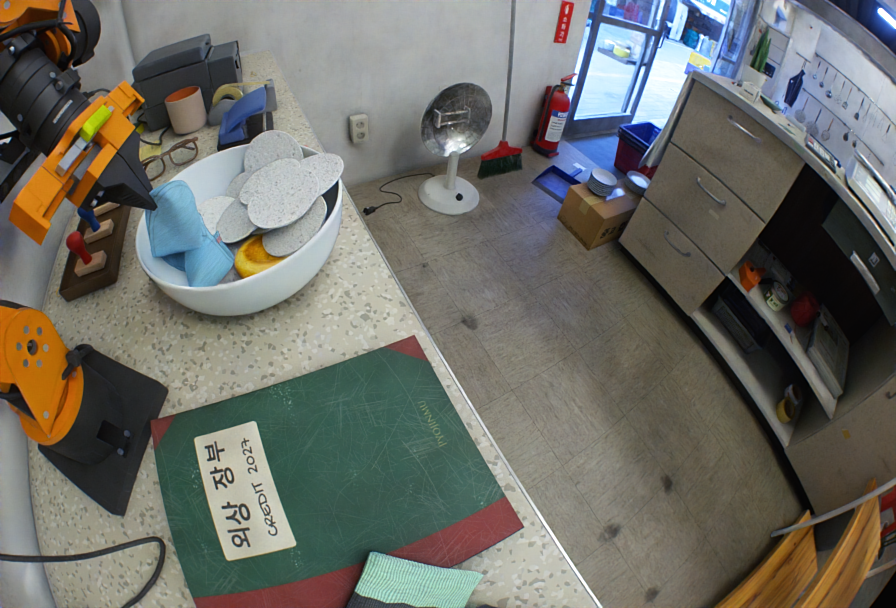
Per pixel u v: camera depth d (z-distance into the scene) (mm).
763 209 761
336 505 208
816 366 651
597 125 2328
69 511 152
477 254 1450
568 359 1133
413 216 1587
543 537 205
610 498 794
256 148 372
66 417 155
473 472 231
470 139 1546
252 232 325
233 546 173
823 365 620
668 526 693
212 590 143
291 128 598
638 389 1044
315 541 187
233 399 255
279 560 173
